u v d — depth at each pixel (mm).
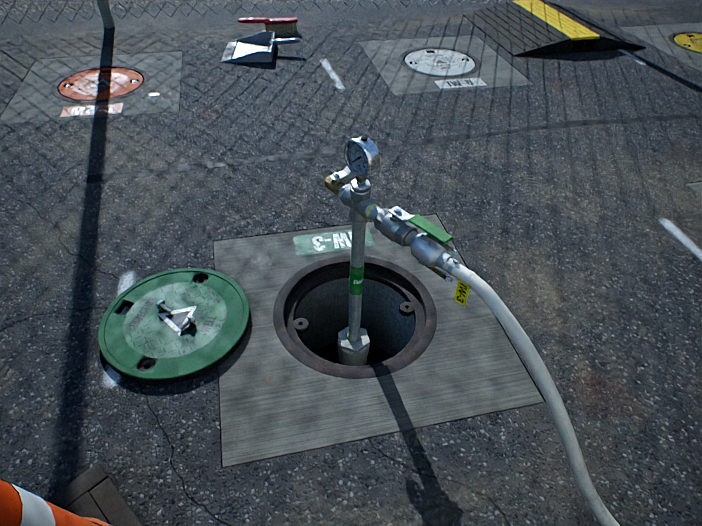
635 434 899
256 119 1757
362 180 870
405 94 1939
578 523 784
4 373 962
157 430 882
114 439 868
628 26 2629
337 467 841
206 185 1448
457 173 1528
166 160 1543
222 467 838
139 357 978
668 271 1222
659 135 1740
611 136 1726
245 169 1516
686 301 1148
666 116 1850
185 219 1328
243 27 2470
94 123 1707
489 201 1423
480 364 1004
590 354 1029
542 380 727
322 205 1389
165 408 915
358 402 933
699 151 1664
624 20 2701
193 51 2218
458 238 1297
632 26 2628
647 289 1174
